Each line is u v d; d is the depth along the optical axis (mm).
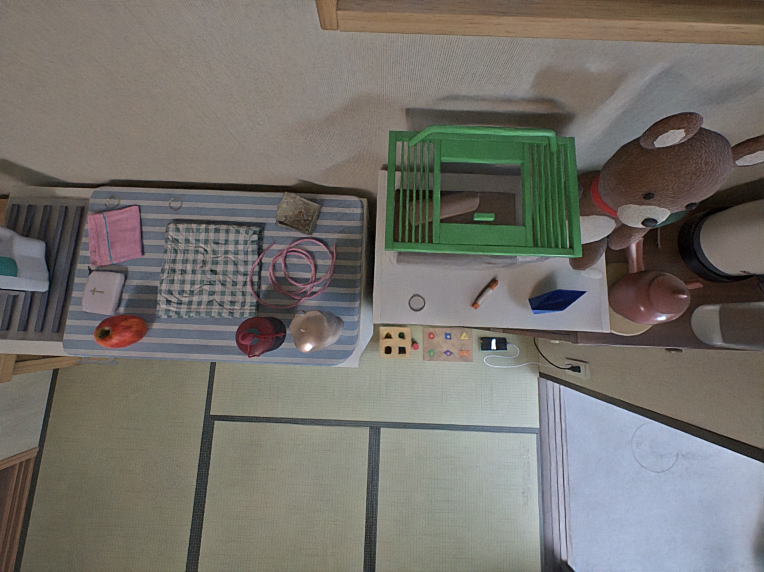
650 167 243
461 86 296
